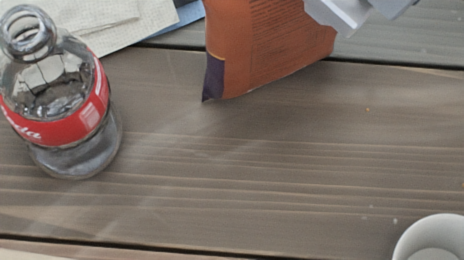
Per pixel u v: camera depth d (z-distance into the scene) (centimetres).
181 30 73.6
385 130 72.1
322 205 70.9
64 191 71.2
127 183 71.3
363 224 70.7
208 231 70.6
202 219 70.7
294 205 70.9
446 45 73.4
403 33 73.6
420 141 71.9
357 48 73.3
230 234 70.5
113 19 72.5
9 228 70.6
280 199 71.0
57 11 72.6
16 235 70.6
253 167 71.5
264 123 72.2
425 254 69.8
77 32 72.6
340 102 72.5
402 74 72.9
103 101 63.1
